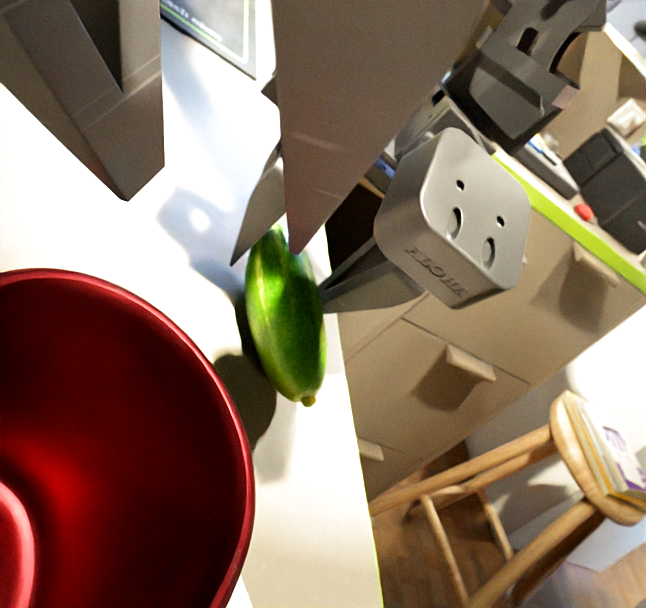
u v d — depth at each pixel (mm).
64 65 85
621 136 1489
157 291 289
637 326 1945
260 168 435
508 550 1448
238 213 380
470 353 1214
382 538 1524
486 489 1942
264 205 303
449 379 1235
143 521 167
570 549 1355
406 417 1267
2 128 285
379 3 54
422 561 1562
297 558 238
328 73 63
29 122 301
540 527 1824
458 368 1224
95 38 96
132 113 100
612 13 7067
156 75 105
